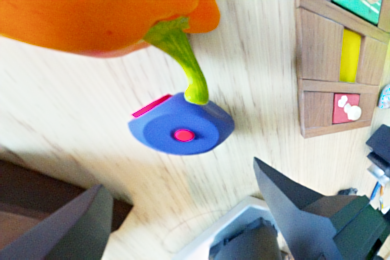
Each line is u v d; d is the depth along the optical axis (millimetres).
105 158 89
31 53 64
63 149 79
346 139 238
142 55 82
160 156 105
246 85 119
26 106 68
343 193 297
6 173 68
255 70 118
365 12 142
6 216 65
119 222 94
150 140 75
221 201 149
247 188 161
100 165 89
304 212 62
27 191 70
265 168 83
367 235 60
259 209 164
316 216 57
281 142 163
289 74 136
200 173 126
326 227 55
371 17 148
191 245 141
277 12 111
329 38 132
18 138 70
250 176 157
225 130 97
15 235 68
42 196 73
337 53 143
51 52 66
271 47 118
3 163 69
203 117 84
